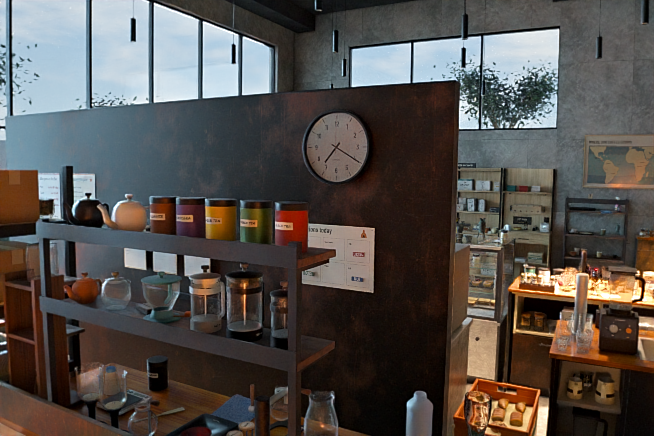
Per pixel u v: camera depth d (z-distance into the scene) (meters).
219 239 1.359
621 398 2.438
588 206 8.067
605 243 7.986
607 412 2.671
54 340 1.838
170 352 3.593
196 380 3.494
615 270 2.495
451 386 2.882
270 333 1.325
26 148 4.249
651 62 7.491
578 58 7.971
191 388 2.130
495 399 3.243
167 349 3.605
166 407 1.949
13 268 2.036
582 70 7.958
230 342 1.277
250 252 1.226
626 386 2.371
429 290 2.661
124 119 3.644
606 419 2.675
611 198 7.900
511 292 4.170
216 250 1.276
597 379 2.686
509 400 3.201
